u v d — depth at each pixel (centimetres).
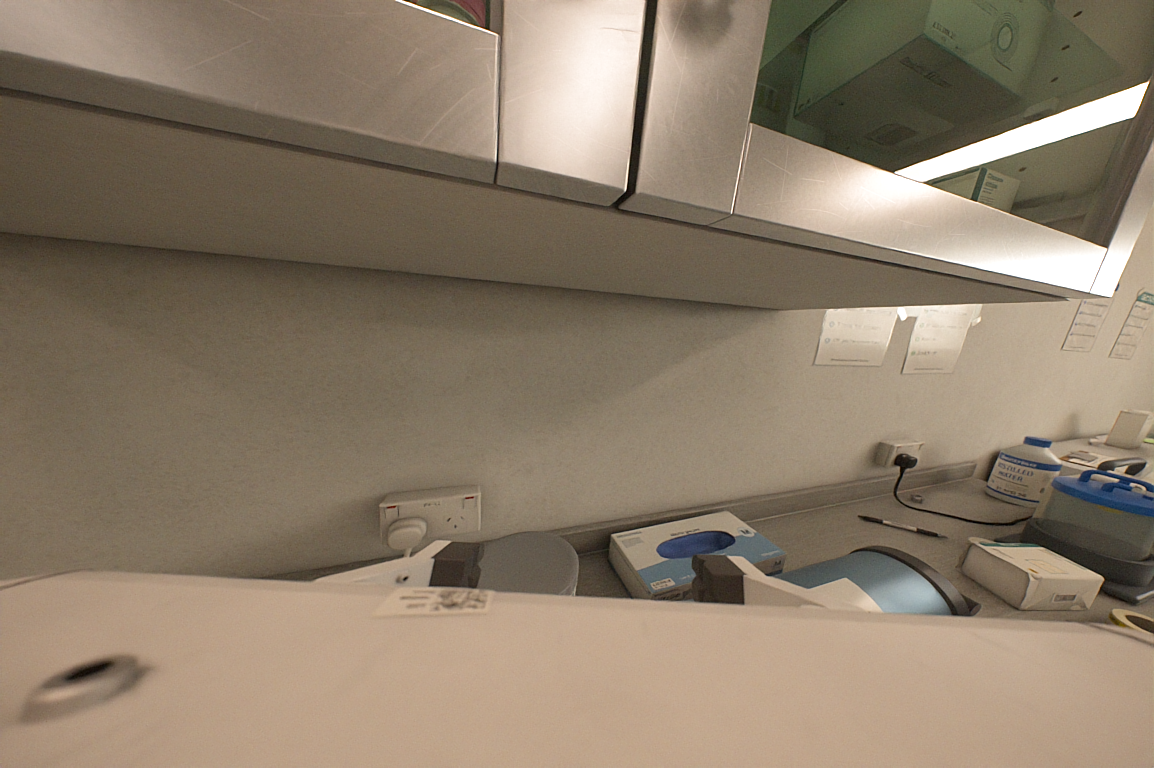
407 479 42.7
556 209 13.7
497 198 12.9
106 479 32.8
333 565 42.2
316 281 34.5
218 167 11.5
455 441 43.5
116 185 13.9
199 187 13.5
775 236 16.0
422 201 13.7
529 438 47.0
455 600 5.2
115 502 33.4
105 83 7.5
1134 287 103.8
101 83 7.5
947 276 22.5
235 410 34.9
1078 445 106.9
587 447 50.6
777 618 5.2
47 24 6.9
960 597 37.8
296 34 8.1
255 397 35.2
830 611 5.6
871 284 26.9
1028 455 82.7
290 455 37.6
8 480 30.5
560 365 45.9
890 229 16.8
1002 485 80.8
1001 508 76.9
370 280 36.0
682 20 11.0
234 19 7.7
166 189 14.0
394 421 40.4
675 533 52.2
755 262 21.4
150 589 5.1
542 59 10.0
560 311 44.0
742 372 57.5
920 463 86.0
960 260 19.3
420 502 40.6
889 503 76.2
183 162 11.2
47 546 32.5
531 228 16.7
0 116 9.0
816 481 72.7
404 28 8.8
